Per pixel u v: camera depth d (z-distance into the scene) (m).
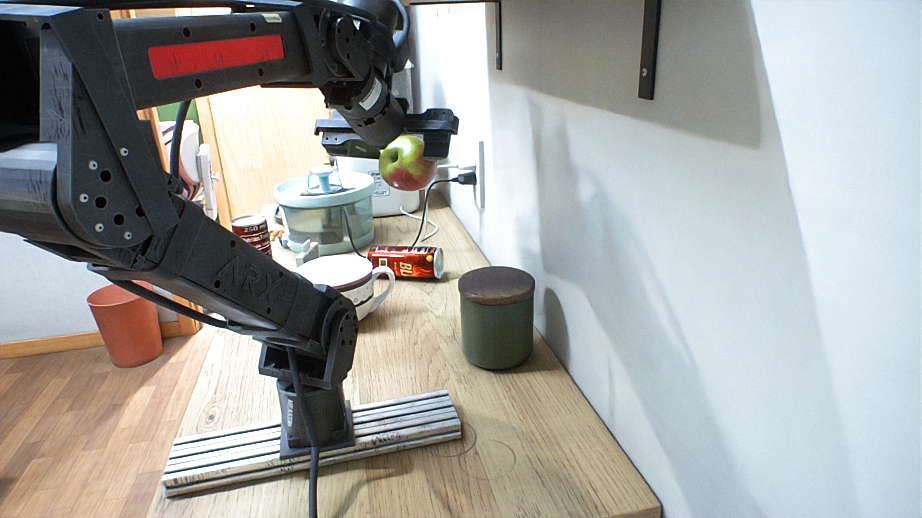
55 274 2.260
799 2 0.287
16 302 2.265
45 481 1.655
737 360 0.368
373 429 0.560
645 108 0.443
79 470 1.693
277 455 0.531
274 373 0.526
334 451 0.540
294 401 0.514
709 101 0.366
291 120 3.232
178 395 2.036
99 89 0.273
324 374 0.507
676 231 0.421
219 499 0.509
